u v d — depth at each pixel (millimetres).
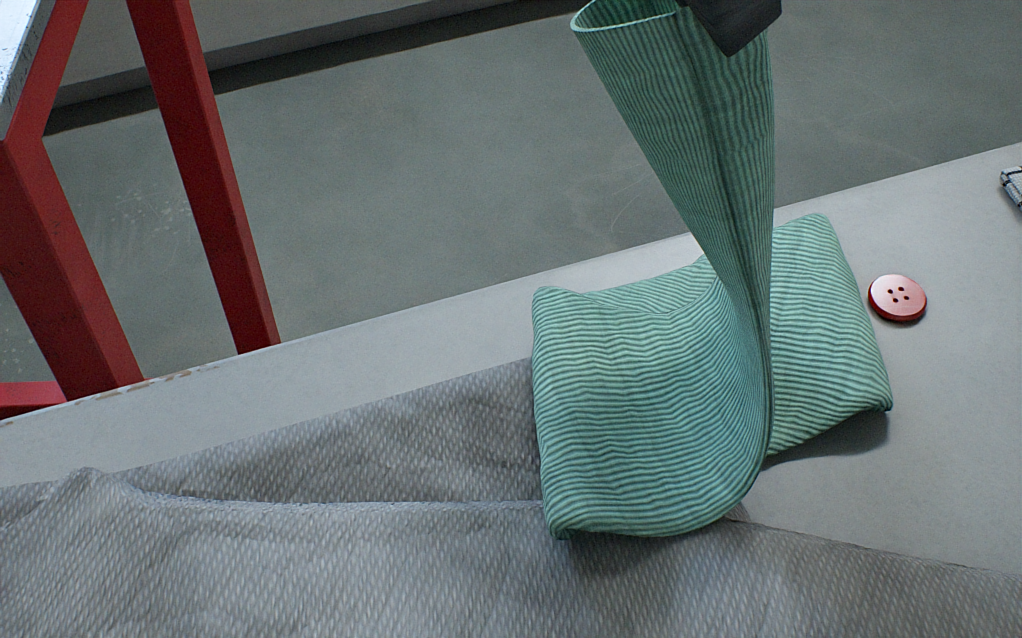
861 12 2001
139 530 359
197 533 360
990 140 1794
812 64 1915
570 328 398
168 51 904
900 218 461
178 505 367
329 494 375
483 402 395
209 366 423
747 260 325
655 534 354
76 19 667
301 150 1811
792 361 406
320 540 358
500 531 360
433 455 384
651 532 354
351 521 363
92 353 690
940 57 1922
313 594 345
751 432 361
